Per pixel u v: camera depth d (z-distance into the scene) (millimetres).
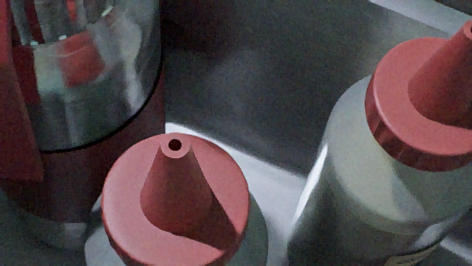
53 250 412
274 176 438
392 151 270
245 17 351
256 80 388
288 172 439
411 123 262
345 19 325
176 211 231
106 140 301
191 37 381
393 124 262
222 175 250
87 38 254
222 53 381
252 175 437
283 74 374
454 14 310
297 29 343
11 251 410
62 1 231
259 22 350
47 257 410
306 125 401
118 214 242
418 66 272
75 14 238
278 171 439
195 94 422
